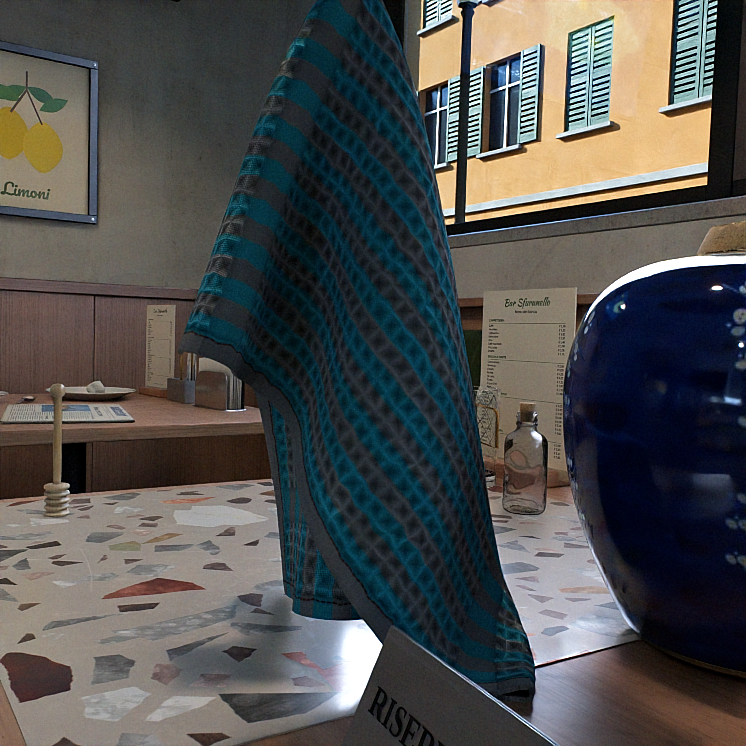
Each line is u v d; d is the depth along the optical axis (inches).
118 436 51.75
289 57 15.17
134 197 92.40
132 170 92.12
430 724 10.72
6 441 48.05
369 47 15.50
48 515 26.58
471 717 10.15
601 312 16.27
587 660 16.12
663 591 15.13
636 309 15.26
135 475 93.93
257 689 14.26
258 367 16.58
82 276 89.69
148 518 26.82
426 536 14.51
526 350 36.56
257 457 102.51
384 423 14.43
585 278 61.85
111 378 91.79
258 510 28.50
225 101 97.86
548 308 35.43
